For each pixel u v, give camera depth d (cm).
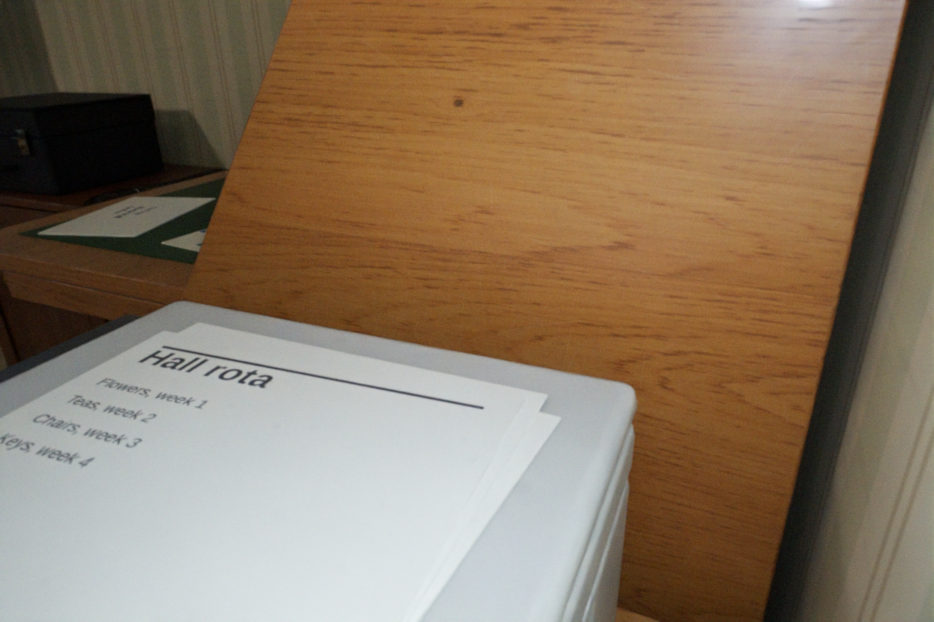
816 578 33.8
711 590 38.4
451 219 36.4
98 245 63.3
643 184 31.0
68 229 68.4
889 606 20.4
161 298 54.0
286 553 20.0
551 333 36.4
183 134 171.5
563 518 21.7
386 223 38.4
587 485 23.3
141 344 33.9
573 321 35.5
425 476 23.3
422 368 31.5
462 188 35.3
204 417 27.2
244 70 154.9
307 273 42.7
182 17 156.9
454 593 18.9
